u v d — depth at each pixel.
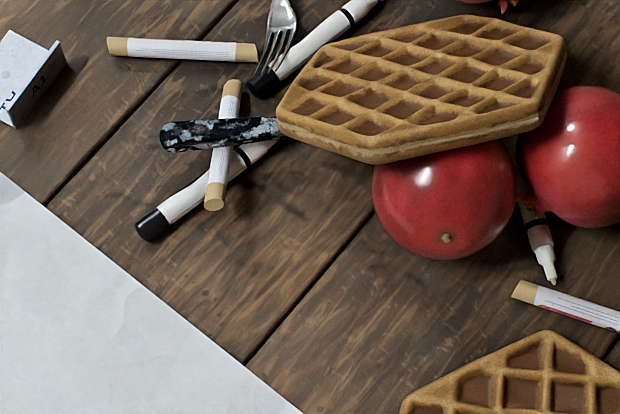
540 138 0.951
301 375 0.976
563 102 0.956
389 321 0.989
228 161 1.007
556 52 0.976
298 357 0.980
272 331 0.993
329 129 0.932
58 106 1.055
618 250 1.004
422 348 0.981
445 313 0.990
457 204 0.930
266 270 1.005
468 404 0.947
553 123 0.948
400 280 0.999
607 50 1.062
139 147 1.042
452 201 0.929
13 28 1.080
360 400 0.968
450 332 0.985
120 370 0.978
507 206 0.949
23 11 1.085
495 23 1.035
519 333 0.983
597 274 0.998
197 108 1.053
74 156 1.040
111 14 1.083
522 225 1.013
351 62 1.028
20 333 0.989
